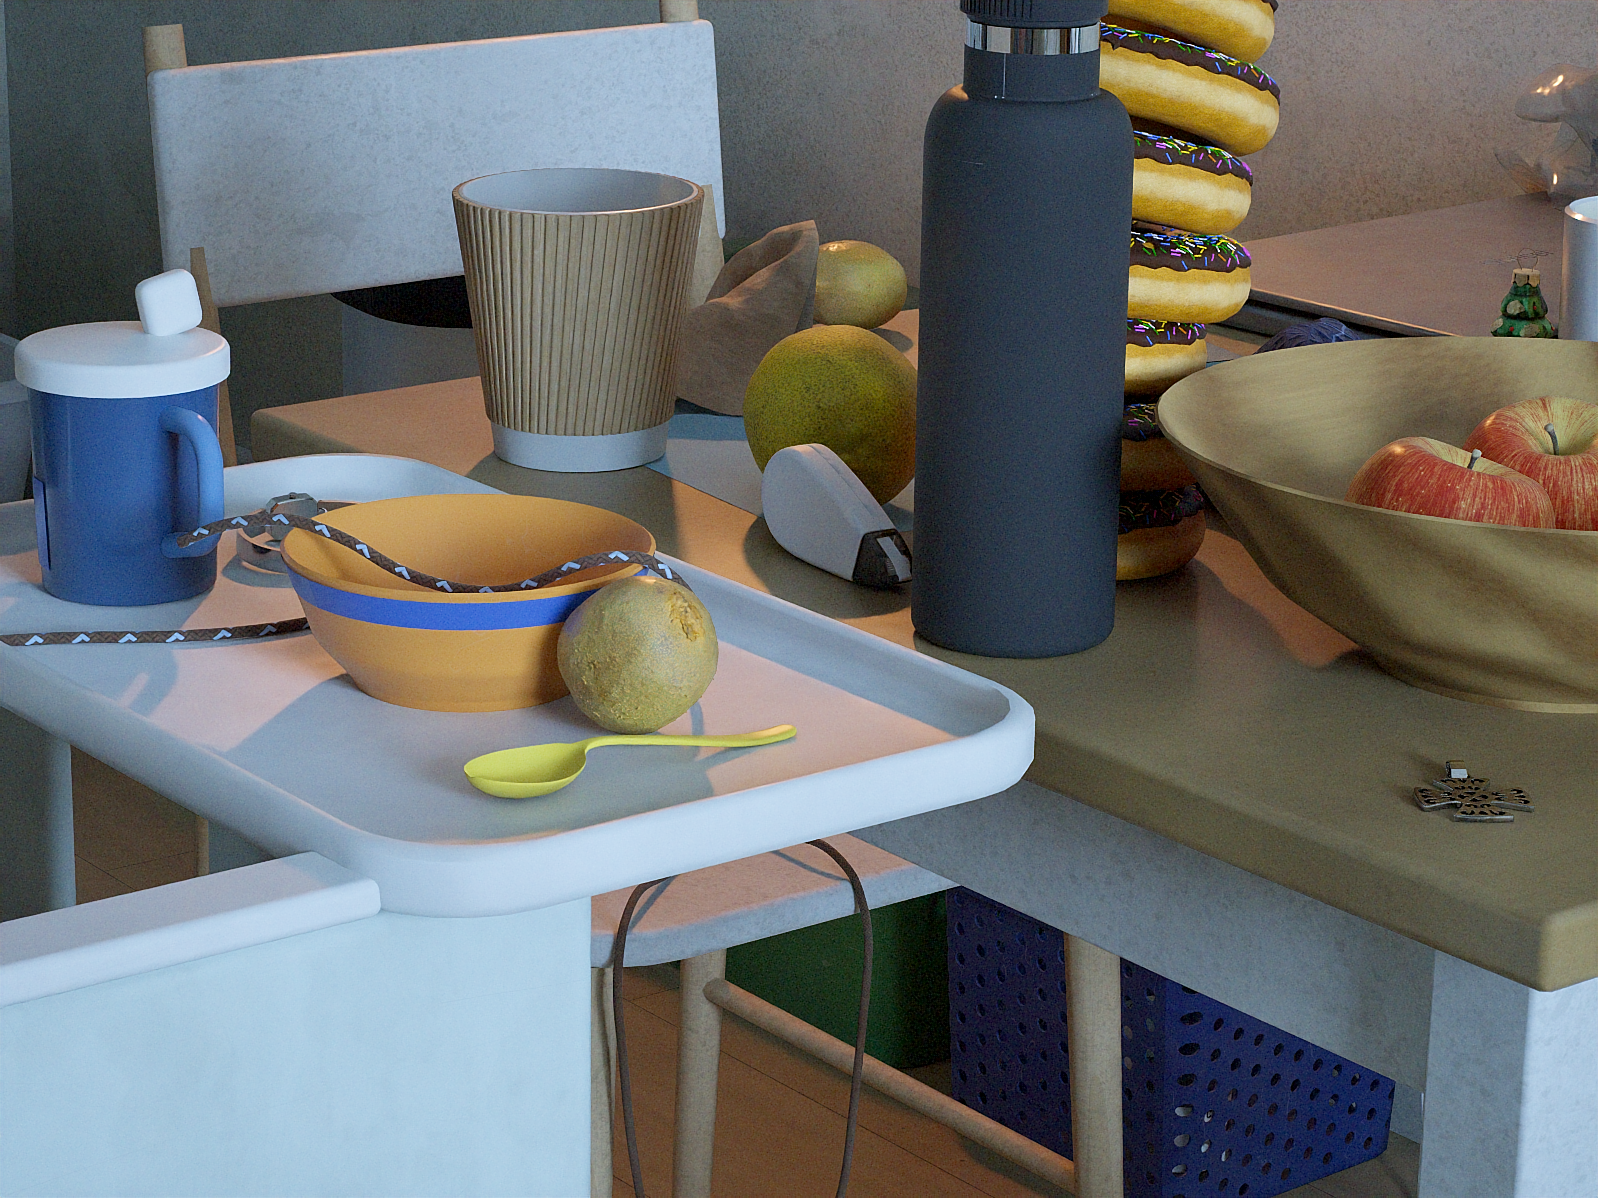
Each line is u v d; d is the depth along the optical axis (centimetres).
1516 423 141.7
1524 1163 122.0
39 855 145.1
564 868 113.4
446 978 115.7
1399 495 134.7
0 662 129.3
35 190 427.3
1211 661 139.1
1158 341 146.6
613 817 119.1
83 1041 108.5
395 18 364.4
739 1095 284.6
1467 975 122.4
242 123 212.8
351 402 173.3
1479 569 126.6
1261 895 131.3
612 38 226.9
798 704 129.9
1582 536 124.2
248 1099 112.4
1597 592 126.4
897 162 309.9
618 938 191.2
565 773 121.4
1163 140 142.9
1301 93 273.6
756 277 174.0
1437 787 126.5
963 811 143.2
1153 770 128.4
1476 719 133.4
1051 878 139.8
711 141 232.0
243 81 212.6
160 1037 110.0
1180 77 142.6
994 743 122.8
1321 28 271.1
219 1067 111.5
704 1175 251.1
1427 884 119.3
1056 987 266.4
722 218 233.2
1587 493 138.8
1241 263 147.3
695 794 121.2
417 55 219.1
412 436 167.7
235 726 126.7
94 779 347.7
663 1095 284.3
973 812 142.7
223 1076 111.6
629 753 124.8
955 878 144.2
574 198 167.3
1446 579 127.6
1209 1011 259.1
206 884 111.9
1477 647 129.9
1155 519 146.8
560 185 167.1
